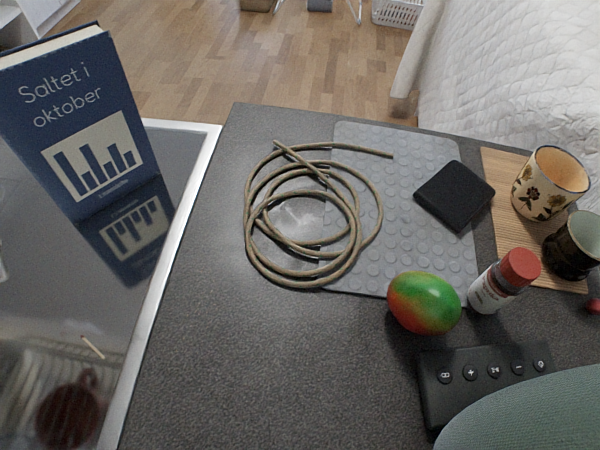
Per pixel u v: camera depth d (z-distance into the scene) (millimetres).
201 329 384
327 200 480
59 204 416
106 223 462
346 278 424
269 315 399
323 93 2052
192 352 371
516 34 820
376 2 2415
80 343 380
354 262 436
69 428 335
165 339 375
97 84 352
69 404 347
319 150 533
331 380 368
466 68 1170
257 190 485
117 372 369
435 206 474
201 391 352
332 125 564
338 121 570
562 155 469
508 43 851
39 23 2108
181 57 2161
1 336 374
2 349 367
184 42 2256
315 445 335
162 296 416
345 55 2292
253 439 333
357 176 503
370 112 1997
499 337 405
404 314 358
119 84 371
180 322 386
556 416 170
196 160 525
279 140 537
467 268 444
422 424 351
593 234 435
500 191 520
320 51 2294
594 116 548
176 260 424
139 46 2209
